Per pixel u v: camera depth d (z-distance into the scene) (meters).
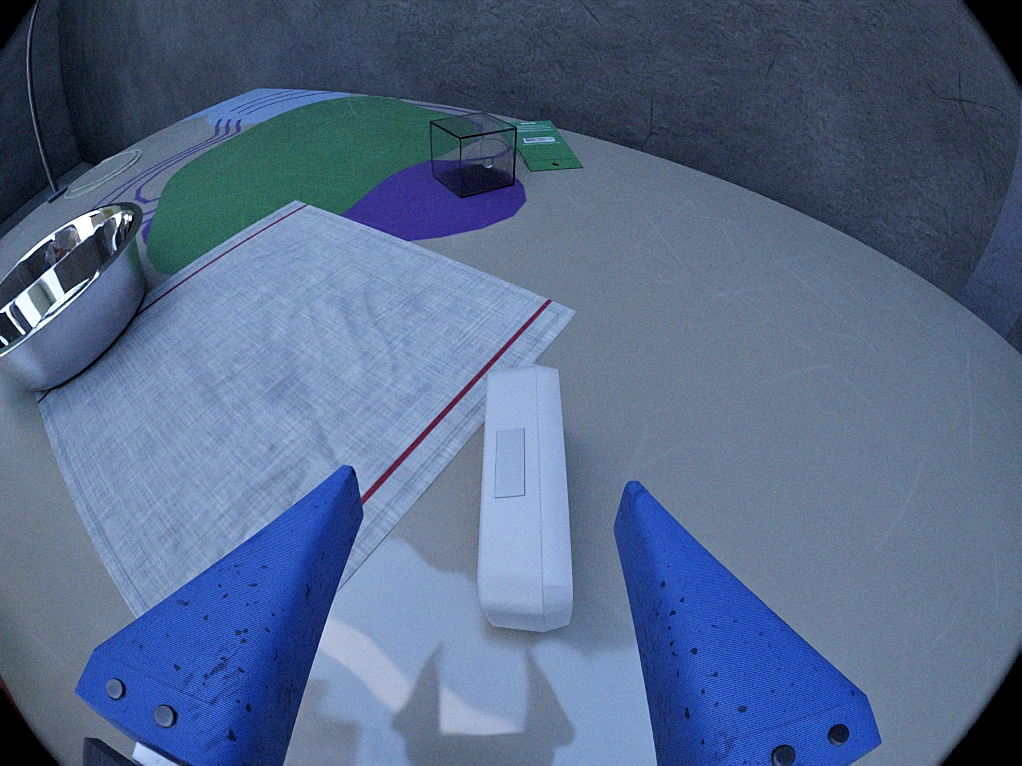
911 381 0.336
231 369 0.321
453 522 0.251
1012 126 0.245
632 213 0.503
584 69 0.671
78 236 0.369
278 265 0.414
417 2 0.721
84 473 0.245
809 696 0.050
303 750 0.158
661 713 0.064
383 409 0.302
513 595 0.165
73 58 1.909
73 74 2.077
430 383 0.319
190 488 0.250
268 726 0.054
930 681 0.150
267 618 0.066
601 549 0.241
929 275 0.522
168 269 0.417
